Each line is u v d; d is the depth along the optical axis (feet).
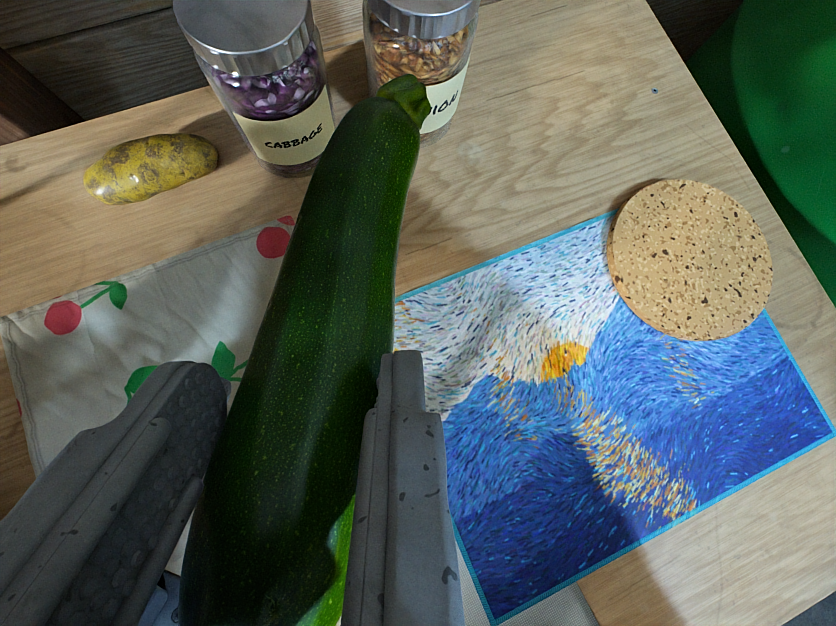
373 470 0.228
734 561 0.966
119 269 0.994
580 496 0.965
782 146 1.317
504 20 1.244
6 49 1.110
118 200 0.971
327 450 0.320
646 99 1.225
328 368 0.341
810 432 1.043
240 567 0.283
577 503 0.961
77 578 0.206
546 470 0.971
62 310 0.960
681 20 2.324
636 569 0.945
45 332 0.948
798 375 1.074
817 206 1.302
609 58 1.246
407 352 0.325
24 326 0.947
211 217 1.040
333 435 0.326
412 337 1.012
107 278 0.987
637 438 1.005
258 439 0.317
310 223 0.399
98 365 0.941
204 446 0.333
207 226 1.034
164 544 0.269
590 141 1.178
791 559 0.978
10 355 0.931
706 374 1.054
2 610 0.174
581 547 0.941
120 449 0.250
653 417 1.019
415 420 0.257
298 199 1.069
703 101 1.240
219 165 1.071
